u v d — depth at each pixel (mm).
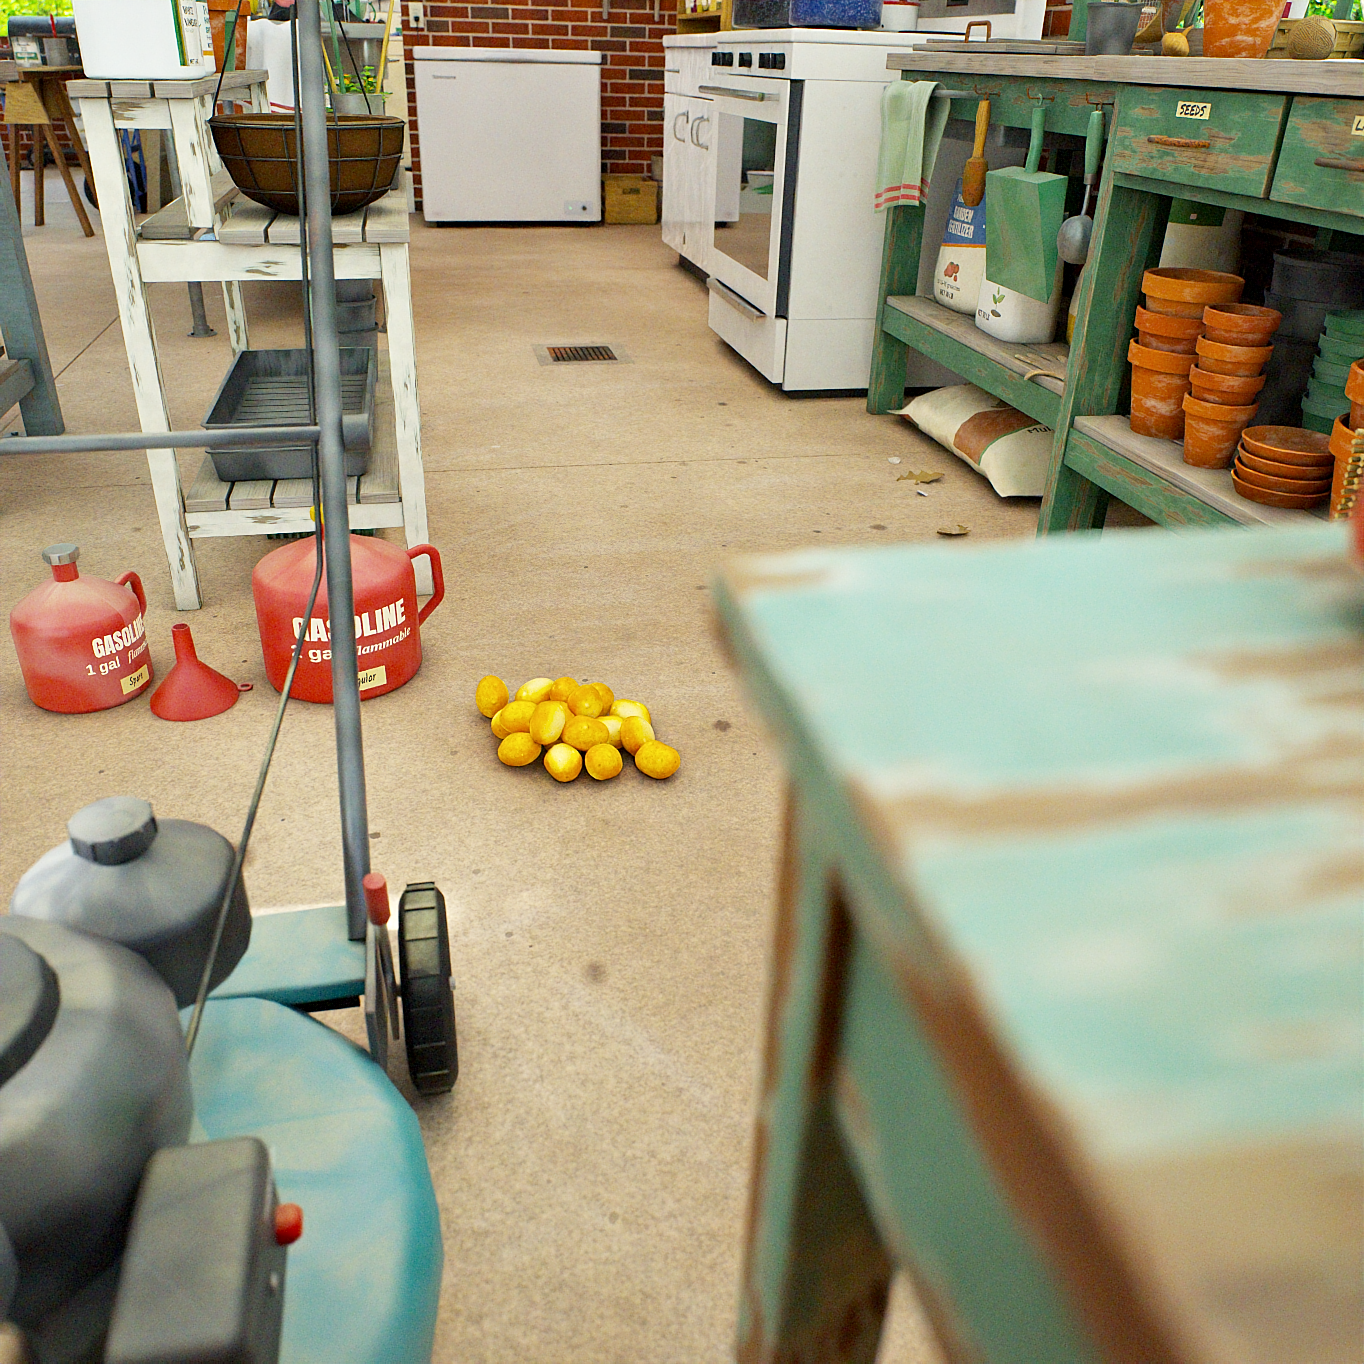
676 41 4498
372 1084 853
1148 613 229
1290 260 1782
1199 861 157
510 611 1938
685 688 1722
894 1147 229
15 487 2403
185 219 1717
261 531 1875
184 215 1756
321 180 1120
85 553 2105
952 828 163
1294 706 197
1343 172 1318
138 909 743
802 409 3101
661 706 1672
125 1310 538
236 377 2177
